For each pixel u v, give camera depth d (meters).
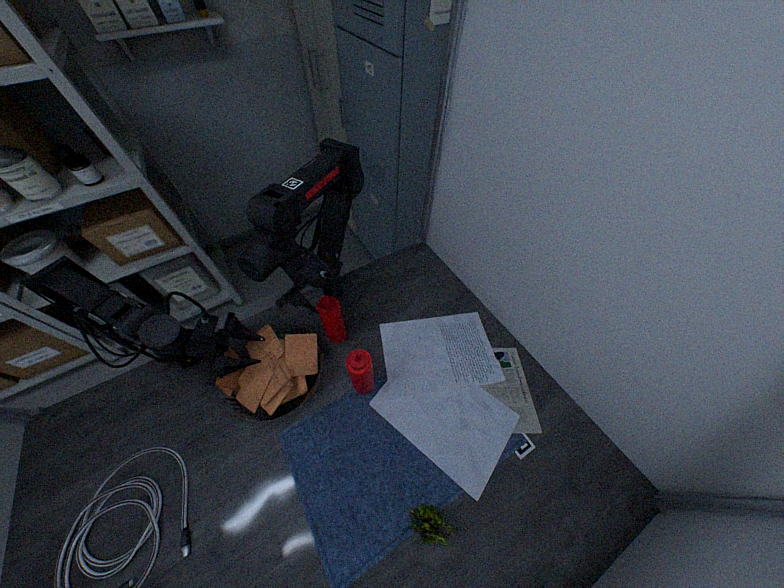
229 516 0.560
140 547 0.534
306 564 0.518
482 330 0.791
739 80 0.283
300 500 0.570
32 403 1.433
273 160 1.801
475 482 0.583
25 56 0.745
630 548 0.518
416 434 0.636
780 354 0.339
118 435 0.647
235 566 0.517
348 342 0.776
